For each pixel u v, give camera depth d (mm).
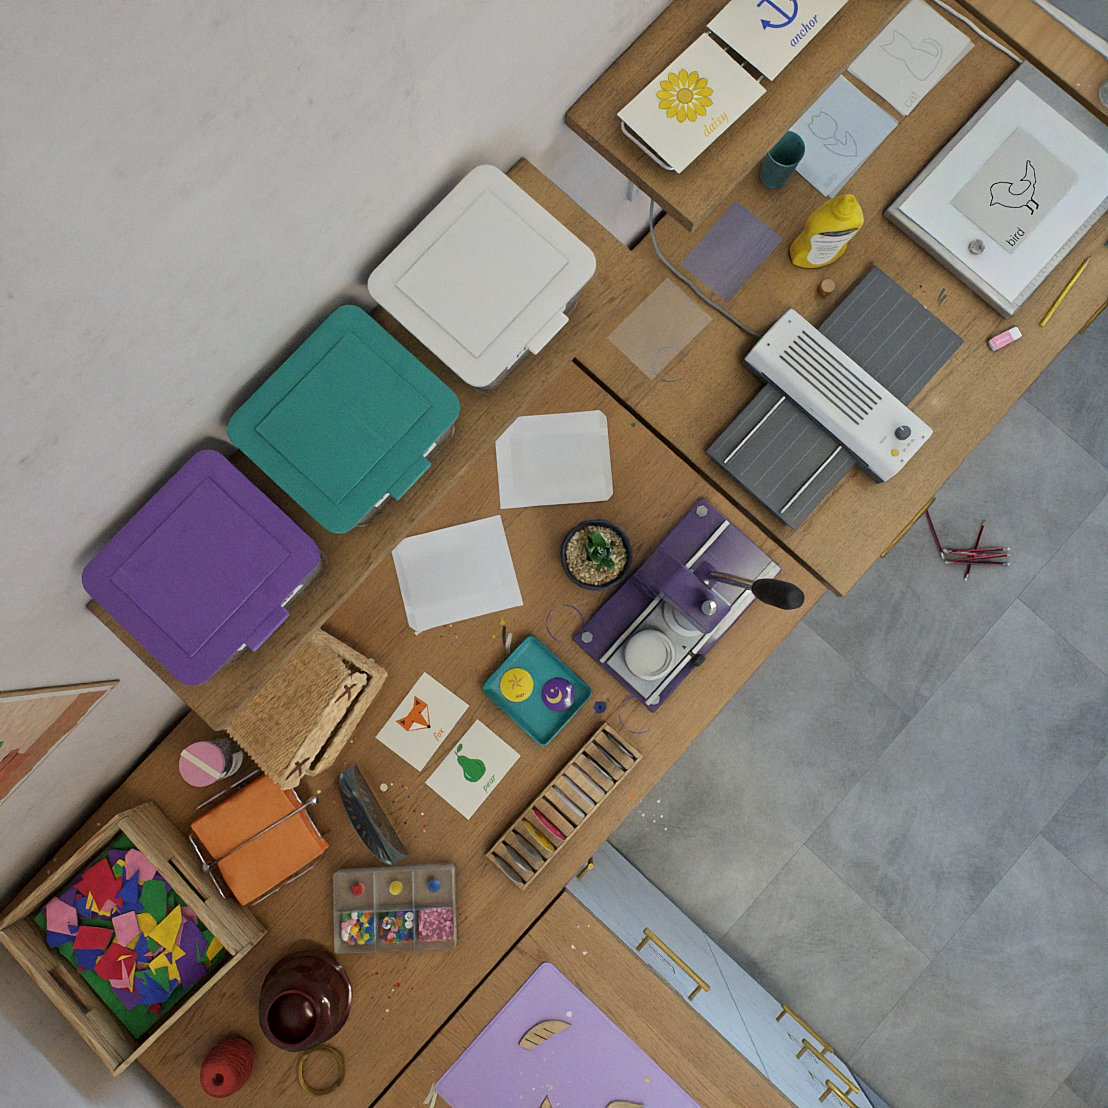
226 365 754
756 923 2207
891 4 933
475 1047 1338
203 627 769
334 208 711
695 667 1398
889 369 1428
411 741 1385
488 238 805
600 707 1391
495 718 1390
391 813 1375
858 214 1341
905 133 1510
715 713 1391
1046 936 2204
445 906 1351
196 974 1288
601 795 1353
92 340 594
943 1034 2180
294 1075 1336
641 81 925
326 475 782
